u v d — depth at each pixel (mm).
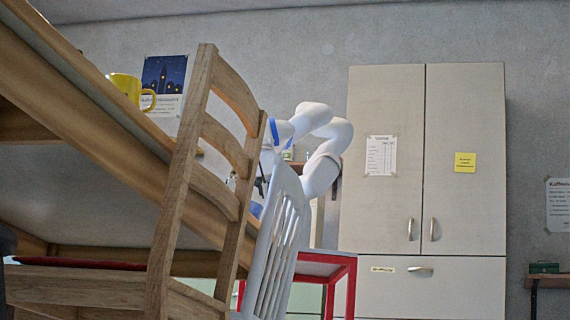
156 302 1527
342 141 3060
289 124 2796
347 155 3965
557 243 3989
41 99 1251
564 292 3898
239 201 1946
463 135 3840
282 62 4756
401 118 3954
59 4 5032
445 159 3825
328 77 4644
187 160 1613
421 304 3629
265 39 4839
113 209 2172
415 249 3721
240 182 1970
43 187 2020
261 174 2656
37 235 2613
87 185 1963
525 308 3927
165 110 4859
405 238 3751
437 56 4508
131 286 1561
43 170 1872
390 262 3733
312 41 4750
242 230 1946
